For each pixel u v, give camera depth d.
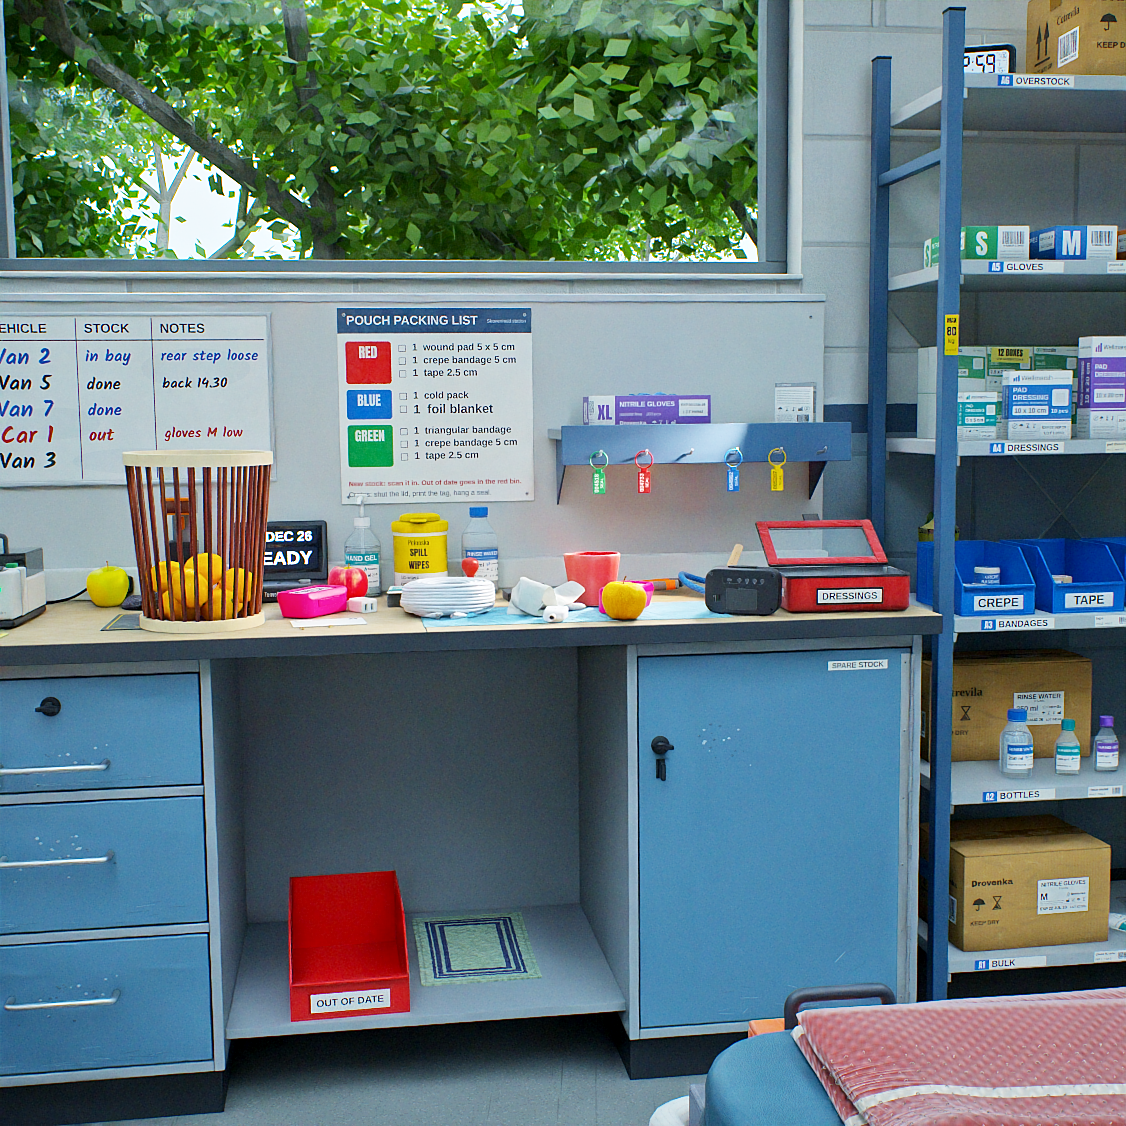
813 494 3.118
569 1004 2.606
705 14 6.733
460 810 3.082
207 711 2.425
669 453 2.853
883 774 2.612
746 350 3.064
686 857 2.574
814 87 3.064
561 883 3.131
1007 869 2.883
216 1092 2.546
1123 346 2.833
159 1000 2.464
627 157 7.574
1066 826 3.058
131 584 2.874
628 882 2.565
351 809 3.048
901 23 3.076
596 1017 2.933
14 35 8.247
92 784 2.410
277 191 8.904
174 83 9.348
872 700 2.594
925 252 2.964
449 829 3.083
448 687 3.051
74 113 9.298
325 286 2.962
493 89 7.433
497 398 2.994
